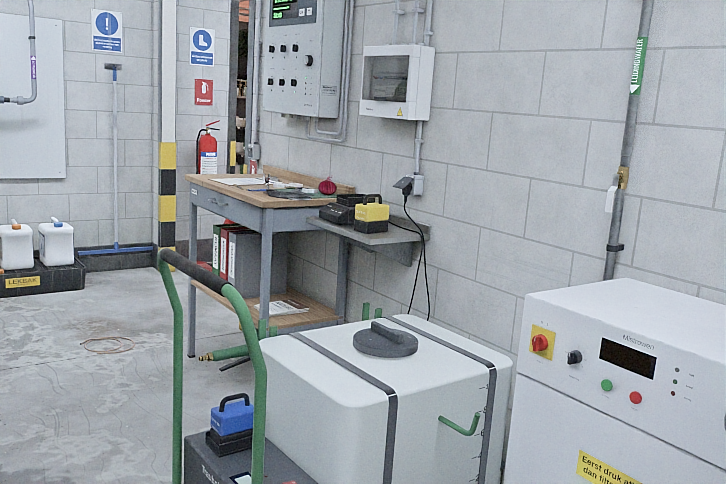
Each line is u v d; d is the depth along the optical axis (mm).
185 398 3143
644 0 1776
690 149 1761
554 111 2104
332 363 1934
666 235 1831
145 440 2749
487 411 2005
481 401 1986
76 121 4814
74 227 4955
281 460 1859
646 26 1781
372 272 2948
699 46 1724
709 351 1319
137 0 4883
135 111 5037
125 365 3464
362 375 1849
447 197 2527
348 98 3007
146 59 5005
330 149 3154
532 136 2181
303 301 3293
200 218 5512
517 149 2236
